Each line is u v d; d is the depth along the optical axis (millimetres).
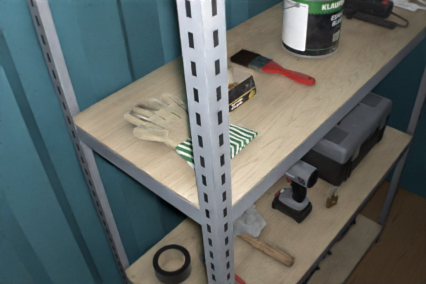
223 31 487
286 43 1075
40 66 858
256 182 736
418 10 1272
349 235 2084
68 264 1116
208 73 498
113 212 1221
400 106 2165
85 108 980
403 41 1115
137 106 874
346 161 1448
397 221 2258
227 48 1112
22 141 857
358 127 1502
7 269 1003
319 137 871
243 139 777
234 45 1123
